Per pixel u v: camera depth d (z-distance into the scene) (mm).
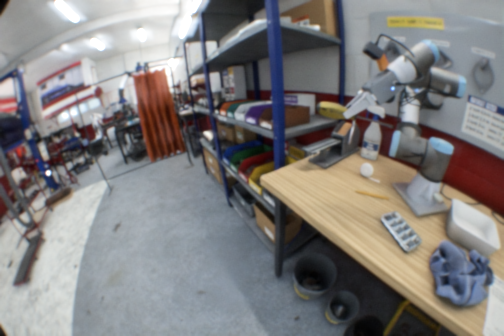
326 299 871
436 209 340
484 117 222
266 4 416
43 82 2635
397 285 227
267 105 919
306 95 898
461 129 328
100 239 1317
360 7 480
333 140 690
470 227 236
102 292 800
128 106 6258
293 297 925
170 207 1854
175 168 2789
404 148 388
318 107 370
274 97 590
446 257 192
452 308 112
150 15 2838
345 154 731
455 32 194
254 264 1192
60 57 2360
